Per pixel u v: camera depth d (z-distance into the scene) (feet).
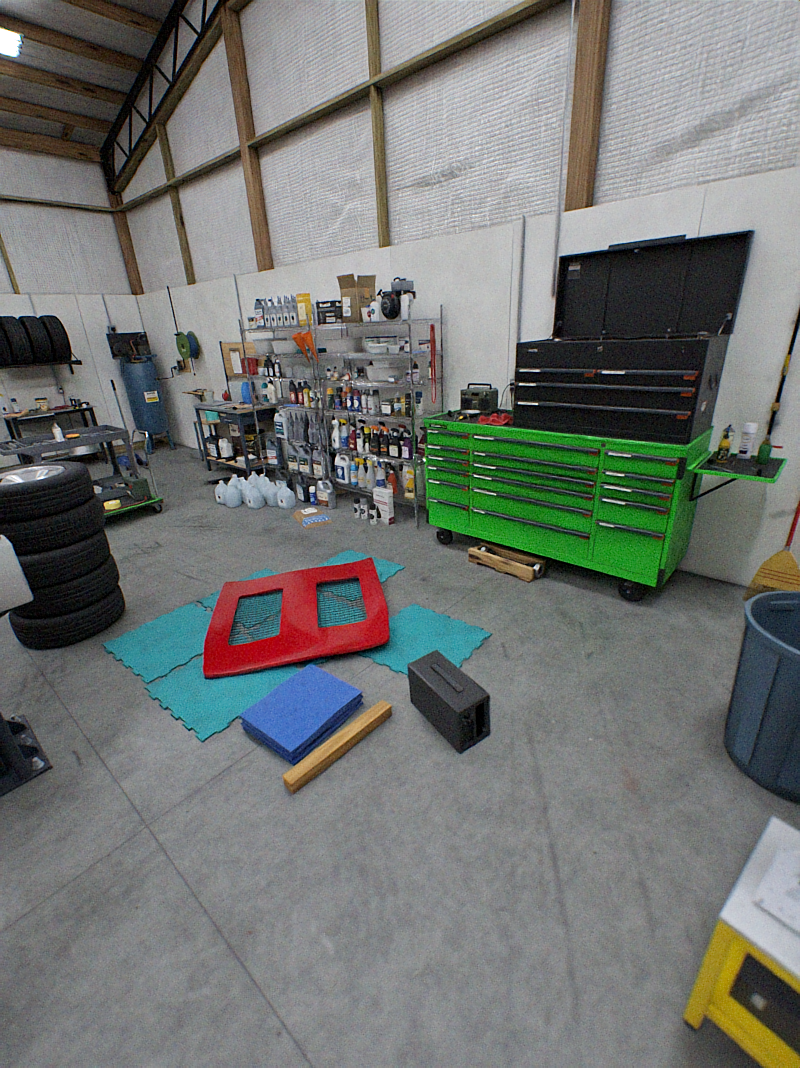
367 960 4.730
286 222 16.867
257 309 16.680
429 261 13.210
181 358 24.195
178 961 4.798
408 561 12.671
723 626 9.422
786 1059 3.630
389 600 10.916
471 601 10.709
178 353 24.231
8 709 8.241
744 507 10.188
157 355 24.897
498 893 5.226
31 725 7.869
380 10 12.276
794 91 8.071
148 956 4.849
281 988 4.561
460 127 11.839
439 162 12.484
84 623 9.913
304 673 8.252
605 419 9.489
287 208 16.624
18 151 20.986
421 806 6.213
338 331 16.363
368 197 14.327
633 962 4.614
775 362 9.084
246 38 15.404
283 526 15.372
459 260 12.620
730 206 8.786
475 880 5.359
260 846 5.832
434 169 12.601
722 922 3.601
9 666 9.346
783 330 8.862
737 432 9.838
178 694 8.334
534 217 11.444
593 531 10.182
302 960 4.756
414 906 5.149
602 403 9.427
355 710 7.799
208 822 6.152
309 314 15.215
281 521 15.786
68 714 8.061
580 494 10.004
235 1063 4.107
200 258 21.003
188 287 21.635
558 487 10.420
